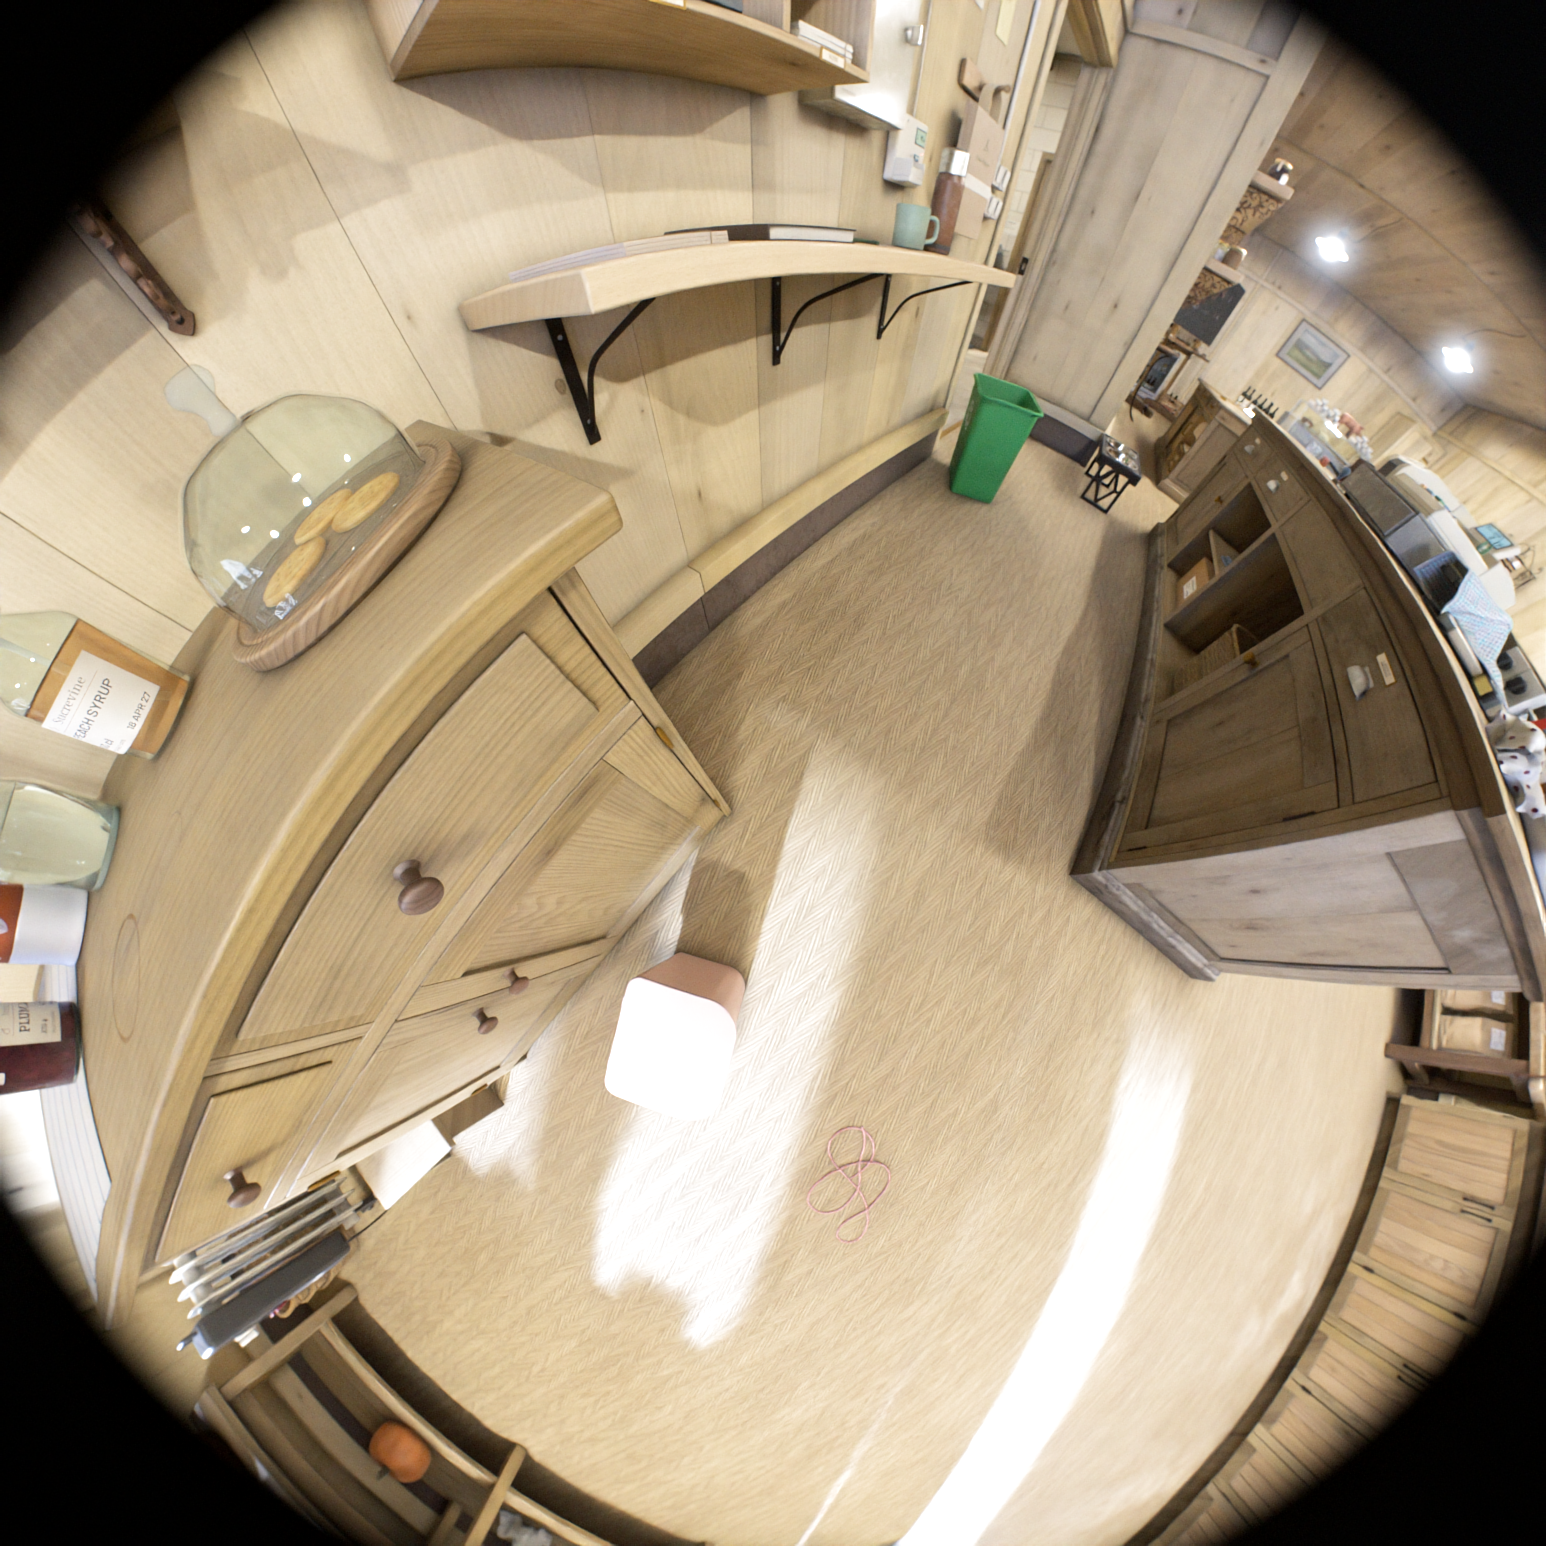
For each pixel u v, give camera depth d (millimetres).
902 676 1116
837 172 307
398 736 128
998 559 1346
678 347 460
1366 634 278
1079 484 1702
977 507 1481
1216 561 907
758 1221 570
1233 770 543
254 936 81
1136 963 801
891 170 325
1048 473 1705
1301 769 373
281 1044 115
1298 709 412
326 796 104
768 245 202
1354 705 286
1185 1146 552
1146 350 1041
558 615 203
